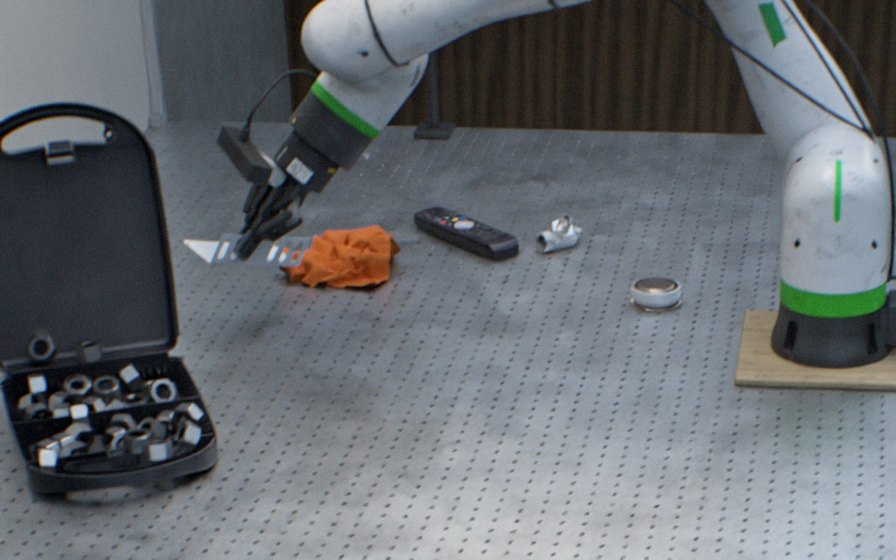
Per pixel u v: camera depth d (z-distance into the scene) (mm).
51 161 2679
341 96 2804
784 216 2758
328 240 3202
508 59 5439
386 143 3666
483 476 2546
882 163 2805
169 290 2771
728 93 5436
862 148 2779
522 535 2415
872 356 2797
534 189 3451
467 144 3658
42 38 3248
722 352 2866
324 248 3182
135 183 2732
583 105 5478
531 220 3323
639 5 5353
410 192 3443
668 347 2882
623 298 3037
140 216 2746
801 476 2540
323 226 3307
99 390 2688
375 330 2942
